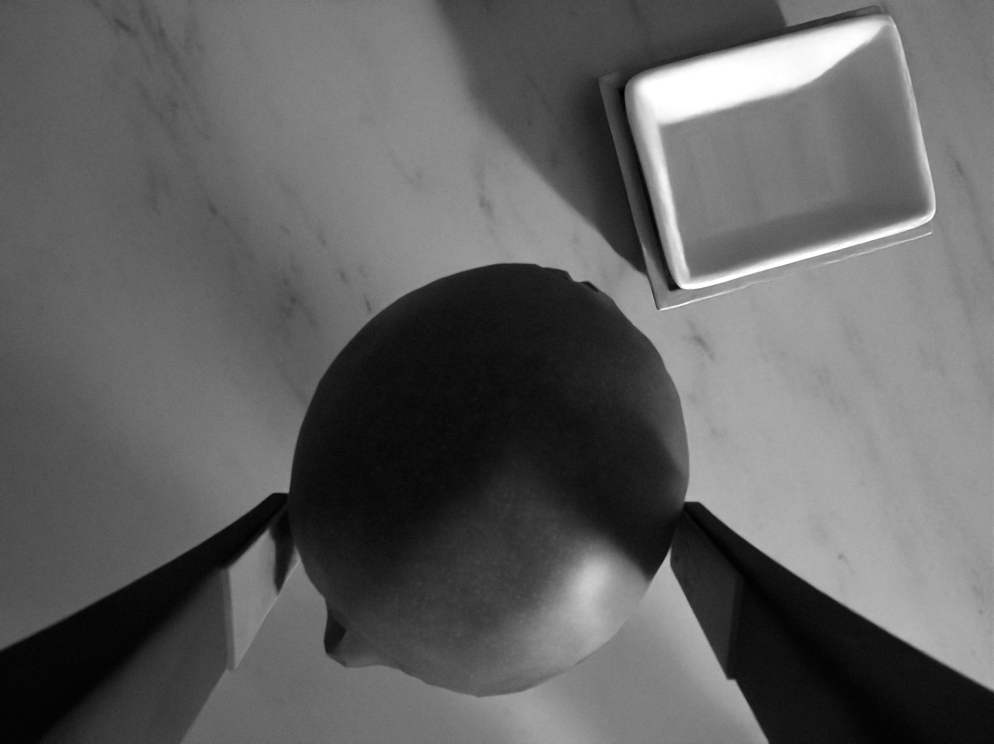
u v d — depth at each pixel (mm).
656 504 89
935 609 319
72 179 277
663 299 262
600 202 295
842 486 311
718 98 264
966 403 313
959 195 307
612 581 85
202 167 281
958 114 305
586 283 108
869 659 62
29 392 281
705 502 307
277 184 284
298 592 295
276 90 281
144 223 280
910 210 258
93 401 283
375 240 288
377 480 81
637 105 243
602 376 87
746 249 258
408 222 289
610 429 84
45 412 282
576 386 84
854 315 307
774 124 276
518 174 291
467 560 80
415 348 87
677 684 311
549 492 80
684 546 104
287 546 104
